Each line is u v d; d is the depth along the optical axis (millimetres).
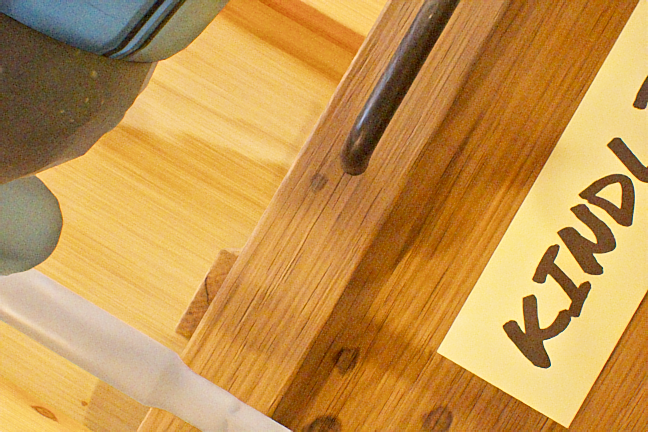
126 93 79
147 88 778
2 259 211
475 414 317
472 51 302
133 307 773
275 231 303
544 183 318
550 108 319
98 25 66
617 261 316
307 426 319
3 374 775
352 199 302
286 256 303
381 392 318
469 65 302
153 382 252
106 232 776
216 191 774
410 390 318
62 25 65
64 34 66
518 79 320
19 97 69
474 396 317
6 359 775
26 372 775
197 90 777
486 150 320
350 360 319
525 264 317
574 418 316
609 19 320
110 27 67
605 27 320
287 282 302
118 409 771
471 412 317
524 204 318
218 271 342
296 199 303
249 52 776
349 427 318
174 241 774
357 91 303
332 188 303
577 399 315
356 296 320
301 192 303
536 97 320
